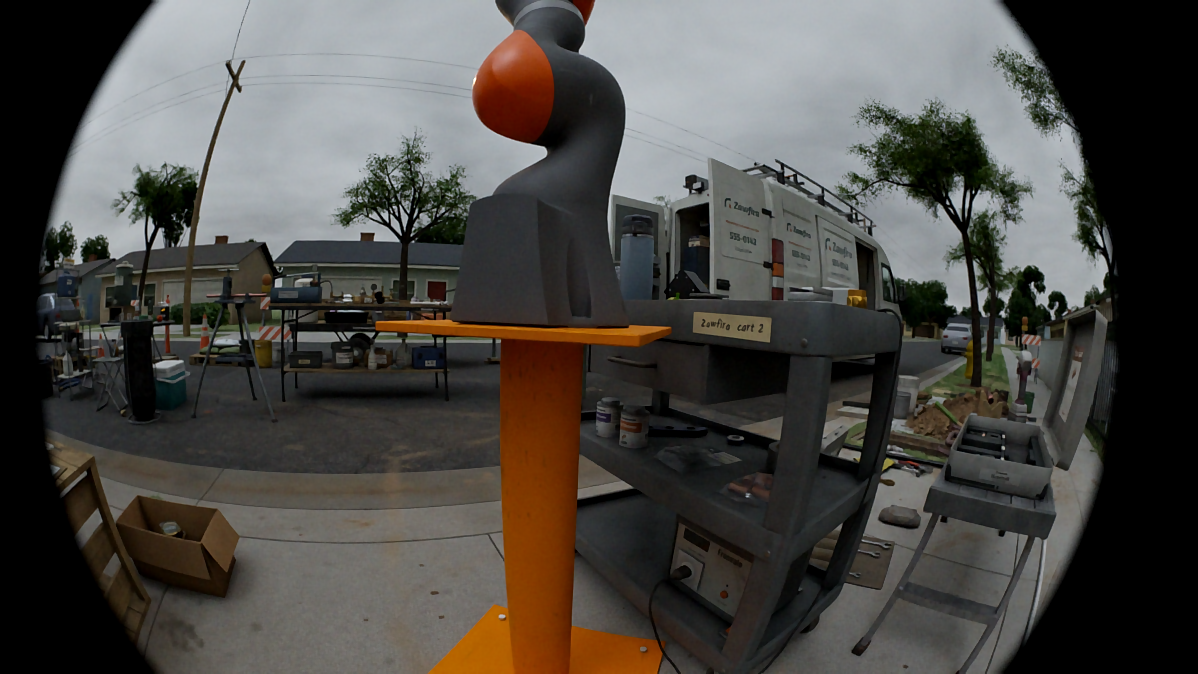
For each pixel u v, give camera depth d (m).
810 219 4.452
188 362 3.814
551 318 0.443
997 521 0.342
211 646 0.353
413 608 0.854
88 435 0.770
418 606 0.868
